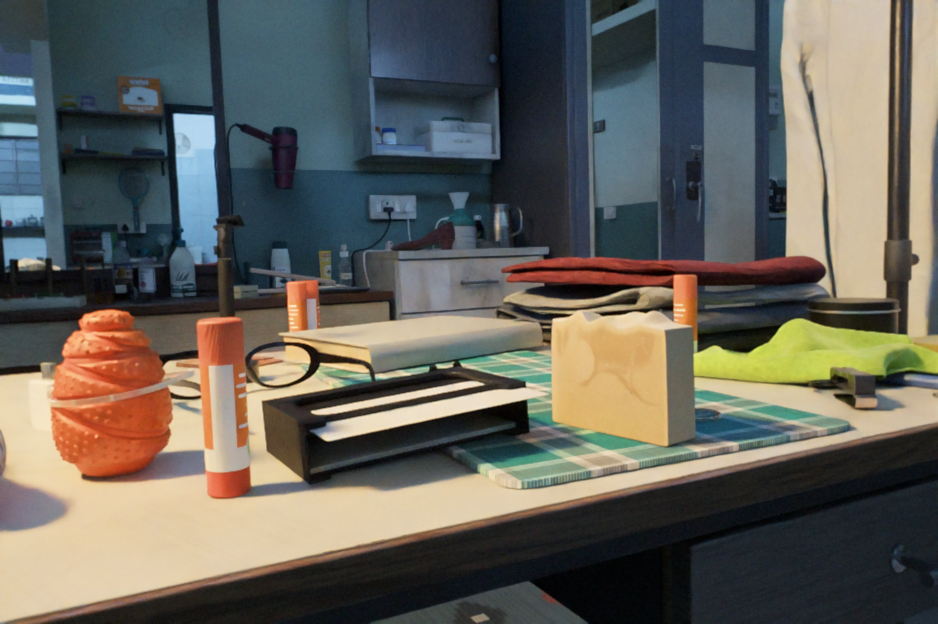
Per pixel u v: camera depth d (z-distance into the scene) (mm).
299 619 311
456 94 2805
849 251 1072
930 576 456
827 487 458
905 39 902
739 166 2809
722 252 2794
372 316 2280
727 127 2770
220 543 301
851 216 1066
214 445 354
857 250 1061
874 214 1043
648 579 443
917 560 477
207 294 2449
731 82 2767
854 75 1053
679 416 412
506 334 804
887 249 930
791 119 1148
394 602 330
